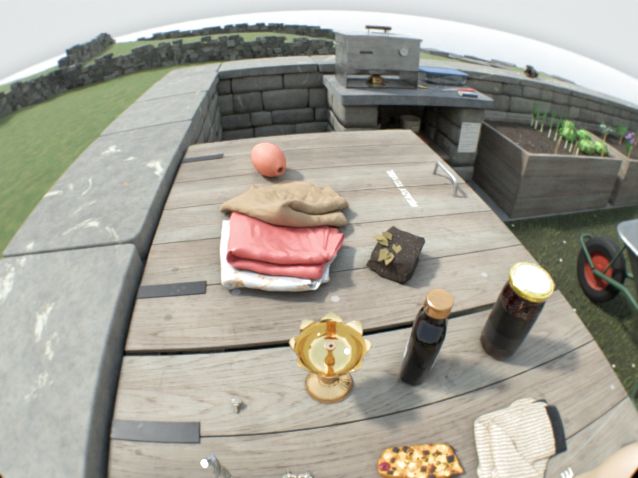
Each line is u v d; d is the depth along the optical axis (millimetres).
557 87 2437
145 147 1014
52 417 313
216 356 458
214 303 539
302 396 412
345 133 1124
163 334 484
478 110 1954
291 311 529
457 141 2065
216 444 351
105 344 426
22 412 303
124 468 304
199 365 444
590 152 2089
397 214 739
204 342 477
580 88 2693
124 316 510
